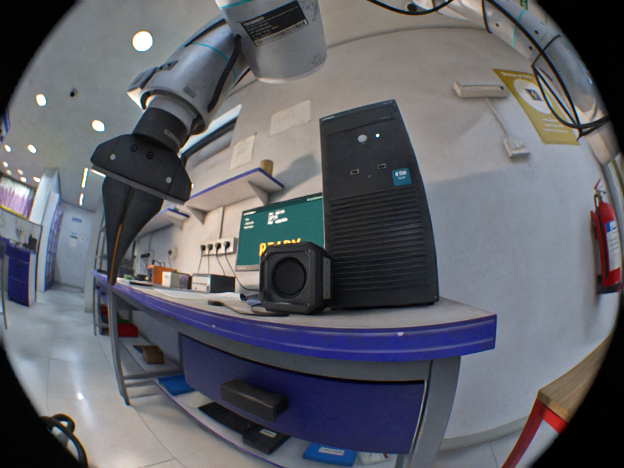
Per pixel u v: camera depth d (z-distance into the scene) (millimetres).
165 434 445
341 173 363
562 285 304
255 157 1200
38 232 1084
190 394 735
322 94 1092
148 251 1649
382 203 315
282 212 784
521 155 489
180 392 706
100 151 114
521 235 468
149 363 932
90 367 635
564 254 322
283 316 242
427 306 243
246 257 799
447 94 718
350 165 358
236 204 1167
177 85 131
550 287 344
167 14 652
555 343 249
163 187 164
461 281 566
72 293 2498
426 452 103
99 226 2286
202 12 761
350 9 856
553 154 383
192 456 370
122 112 1485
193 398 704
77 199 3233
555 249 358
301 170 1003
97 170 121
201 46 136
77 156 1815
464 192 623
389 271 284
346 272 315
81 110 1099
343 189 353
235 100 1613
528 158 474
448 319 135
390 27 956
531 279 409
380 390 162
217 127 1792
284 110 1206
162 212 1275
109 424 284
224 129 1774
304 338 174
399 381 163
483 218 567
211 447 474
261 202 1073
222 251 1079
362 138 357
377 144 343
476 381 417
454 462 240
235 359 253
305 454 397
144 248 1811
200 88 149
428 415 125
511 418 235
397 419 141
